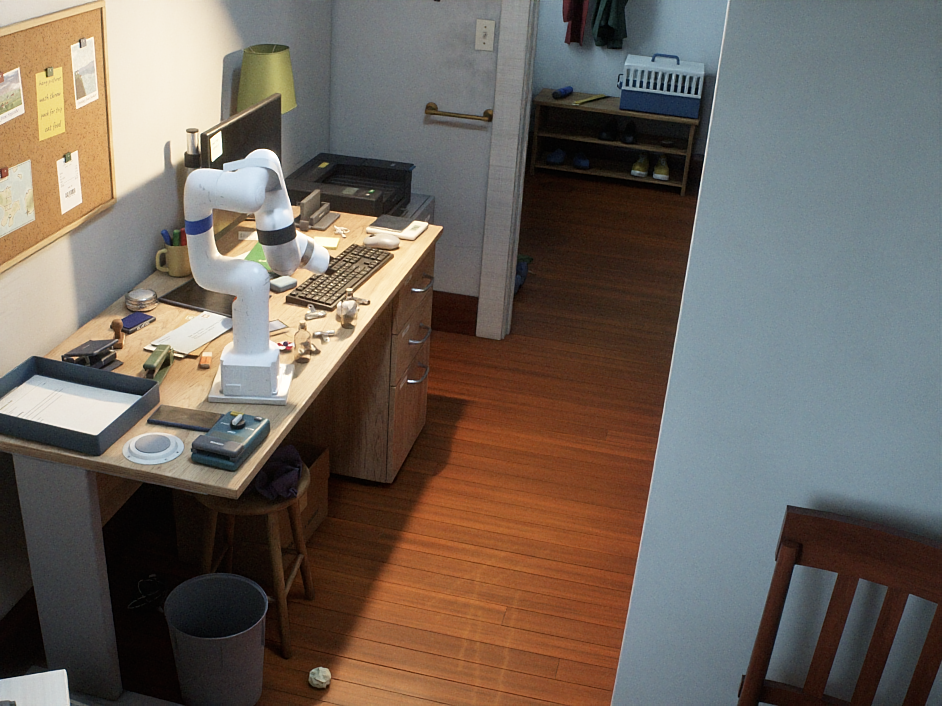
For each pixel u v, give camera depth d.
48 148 2.412
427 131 4.213
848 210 1.631
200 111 3.164
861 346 1.719
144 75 2.805
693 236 1.709
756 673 1.877
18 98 2.263
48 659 2.513
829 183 1.620
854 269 1.668
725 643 2.033
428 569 3.130
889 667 1.972
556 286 5.071
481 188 4.264
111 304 2.850
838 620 1.828
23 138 2.311
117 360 2.521
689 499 1.916
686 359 1.802
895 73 1.527
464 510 3.407
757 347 1.763
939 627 1.745
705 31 6.362
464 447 3.742
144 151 2.880
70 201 2.540
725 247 1.703
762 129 1.609
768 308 1.729
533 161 6.581
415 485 3.514
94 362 2.456
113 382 2.387
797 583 1.939
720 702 2.098
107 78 2.594
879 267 1.657
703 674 2.077
